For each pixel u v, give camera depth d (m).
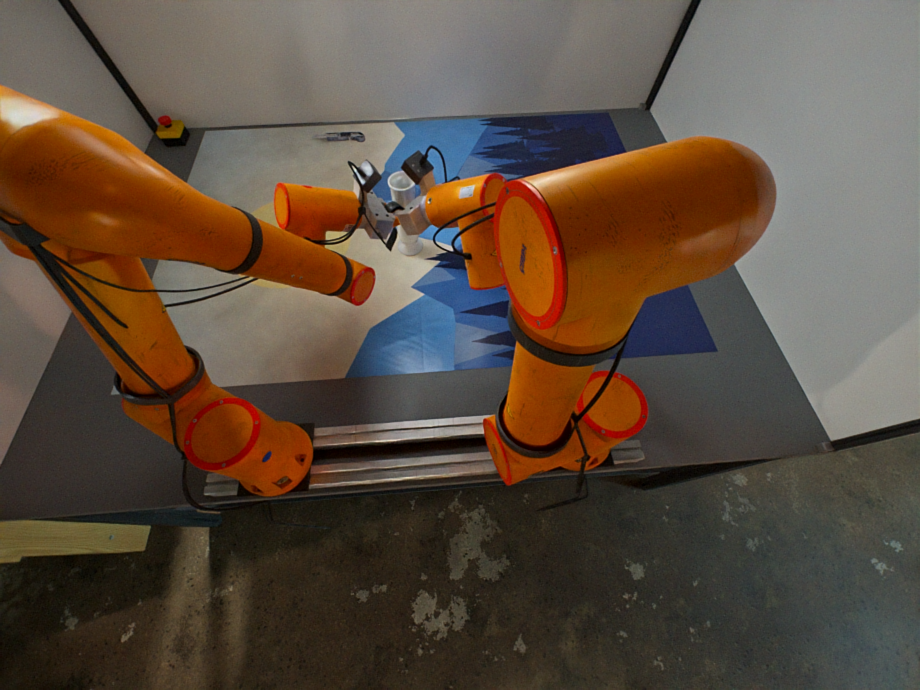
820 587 1.409
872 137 0.727
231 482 0.770
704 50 1.134
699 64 1.158
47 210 0.312
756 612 1.373
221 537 1.484
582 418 0.605
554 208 0.240
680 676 1.288
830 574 1.428
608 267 0.250
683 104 1.240
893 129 0.694
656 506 1.538
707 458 0.826
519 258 0.301
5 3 0.890
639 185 0.250
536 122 1.386
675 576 1.424
